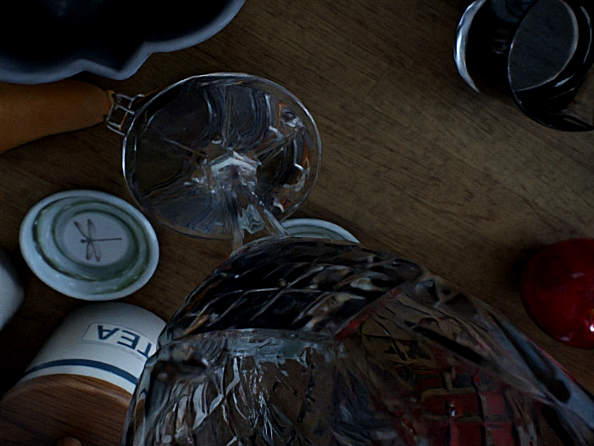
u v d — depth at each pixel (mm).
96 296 402
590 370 464
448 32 346
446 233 407
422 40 347
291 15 340
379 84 359
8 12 313
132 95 361
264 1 337
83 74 355
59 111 329
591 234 408
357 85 359
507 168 385
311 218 379
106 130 371
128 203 373
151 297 429
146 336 402
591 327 358
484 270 421
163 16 309
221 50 349
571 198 395
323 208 397
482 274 422
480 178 388
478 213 400
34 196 392
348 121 370
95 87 343
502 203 397
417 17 342
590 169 386
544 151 380
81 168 383
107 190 390
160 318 433
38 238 390
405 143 377
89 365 352
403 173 386
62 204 380
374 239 409
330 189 391
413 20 342
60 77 261
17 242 407
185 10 314
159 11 314
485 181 389
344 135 374
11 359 454
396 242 410
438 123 371
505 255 415
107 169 383
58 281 400
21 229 377
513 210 399
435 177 388
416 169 385
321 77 357
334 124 371
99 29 318
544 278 367
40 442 349
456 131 373
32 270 391
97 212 387
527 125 372
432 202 396
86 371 347
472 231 406
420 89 361
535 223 404
